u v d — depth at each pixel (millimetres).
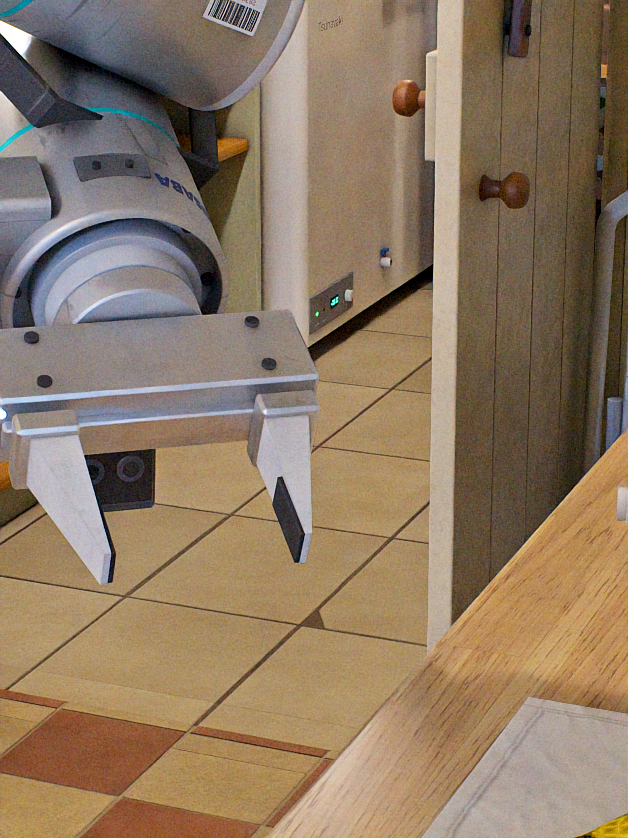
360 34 4674
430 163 5198
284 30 942
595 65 2393
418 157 5113
